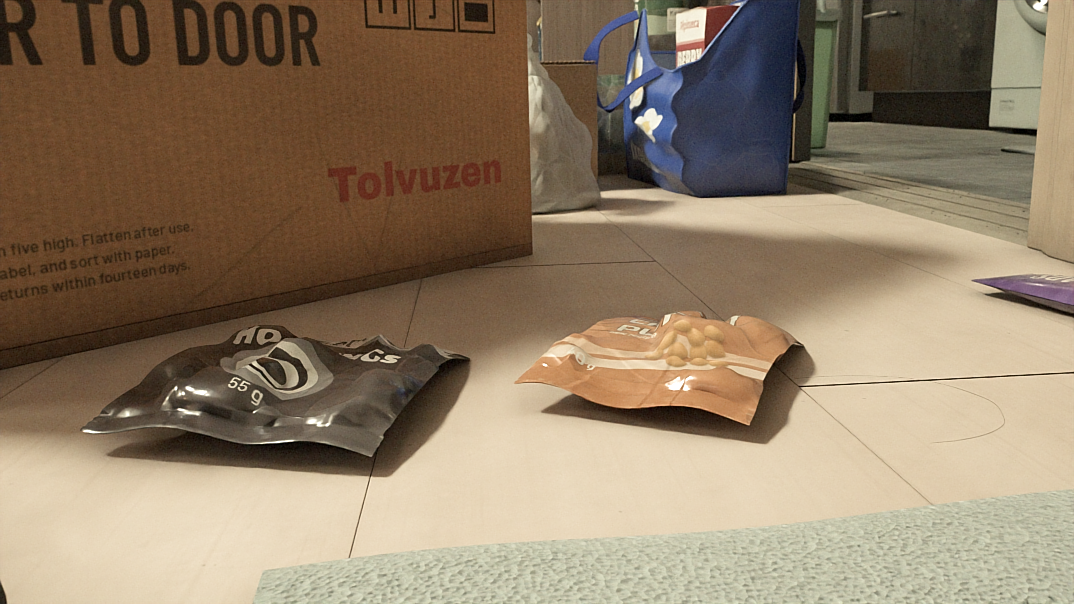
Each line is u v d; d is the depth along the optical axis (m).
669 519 0.281
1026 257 0.695
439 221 0.674
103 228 0.489
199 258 0.534
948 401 0.380
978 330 0.490
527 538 0.271
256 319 0.555
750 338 0.412
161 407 0.346
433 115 0.656
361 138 0.611
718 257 0.725
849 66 3.628
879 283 0.614
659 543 0.256
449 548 0.256
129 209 0.498
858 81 3.635
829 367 0.431
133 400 0.359
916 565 0.240
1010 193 1.115
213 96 0.527
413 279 0.662
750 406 0.350
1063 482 0.299
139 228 0.504
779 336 0.419
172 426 0.332
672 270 0.677
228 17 0.527
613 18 1.972
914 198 1.055
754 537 0.258
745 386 0.355
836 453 0.329
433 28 0.645
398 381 0.362
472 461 0.330
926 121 3.174
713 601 0.226
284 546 0.270
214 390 0.344
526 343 0.486
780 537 0.257
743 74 1.093
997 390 0.392
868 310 0.540
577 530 0.276
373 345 0.427
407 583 0.238
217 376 0.352
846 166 1.557
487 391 0.408
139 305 0.510
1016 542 0.250
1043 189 0.711
